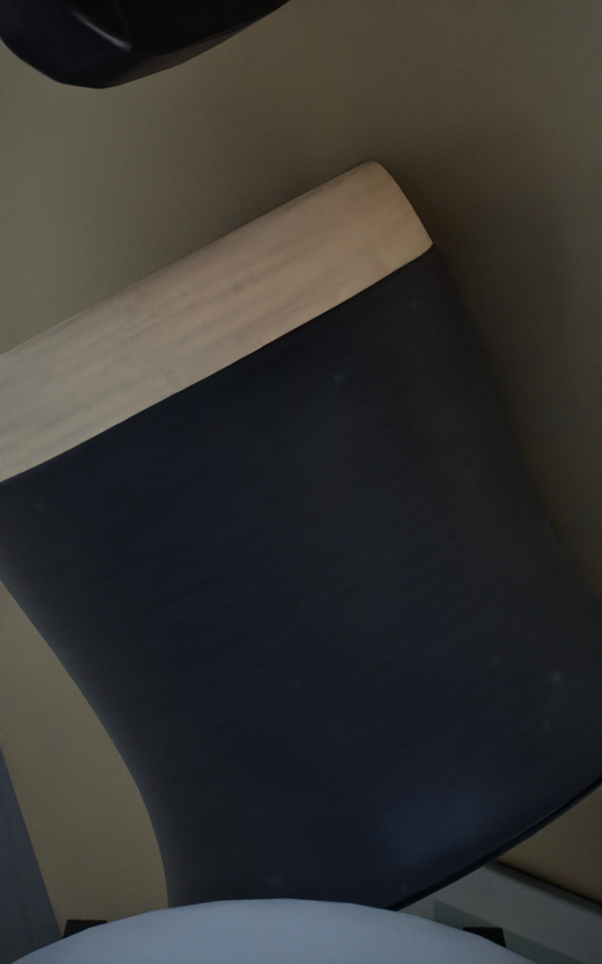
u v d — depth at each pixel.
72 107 0.477
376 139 0.434
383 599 0.375
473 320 0.439
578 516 0.444
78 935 0.199
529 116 0.412
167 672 0.381
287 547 0.371
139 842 0.571
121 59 0.271
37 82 0.480
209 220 0.468
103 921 0.231
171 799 0.395
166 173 0.469
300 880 0.377
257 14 0.287
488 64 0.412
